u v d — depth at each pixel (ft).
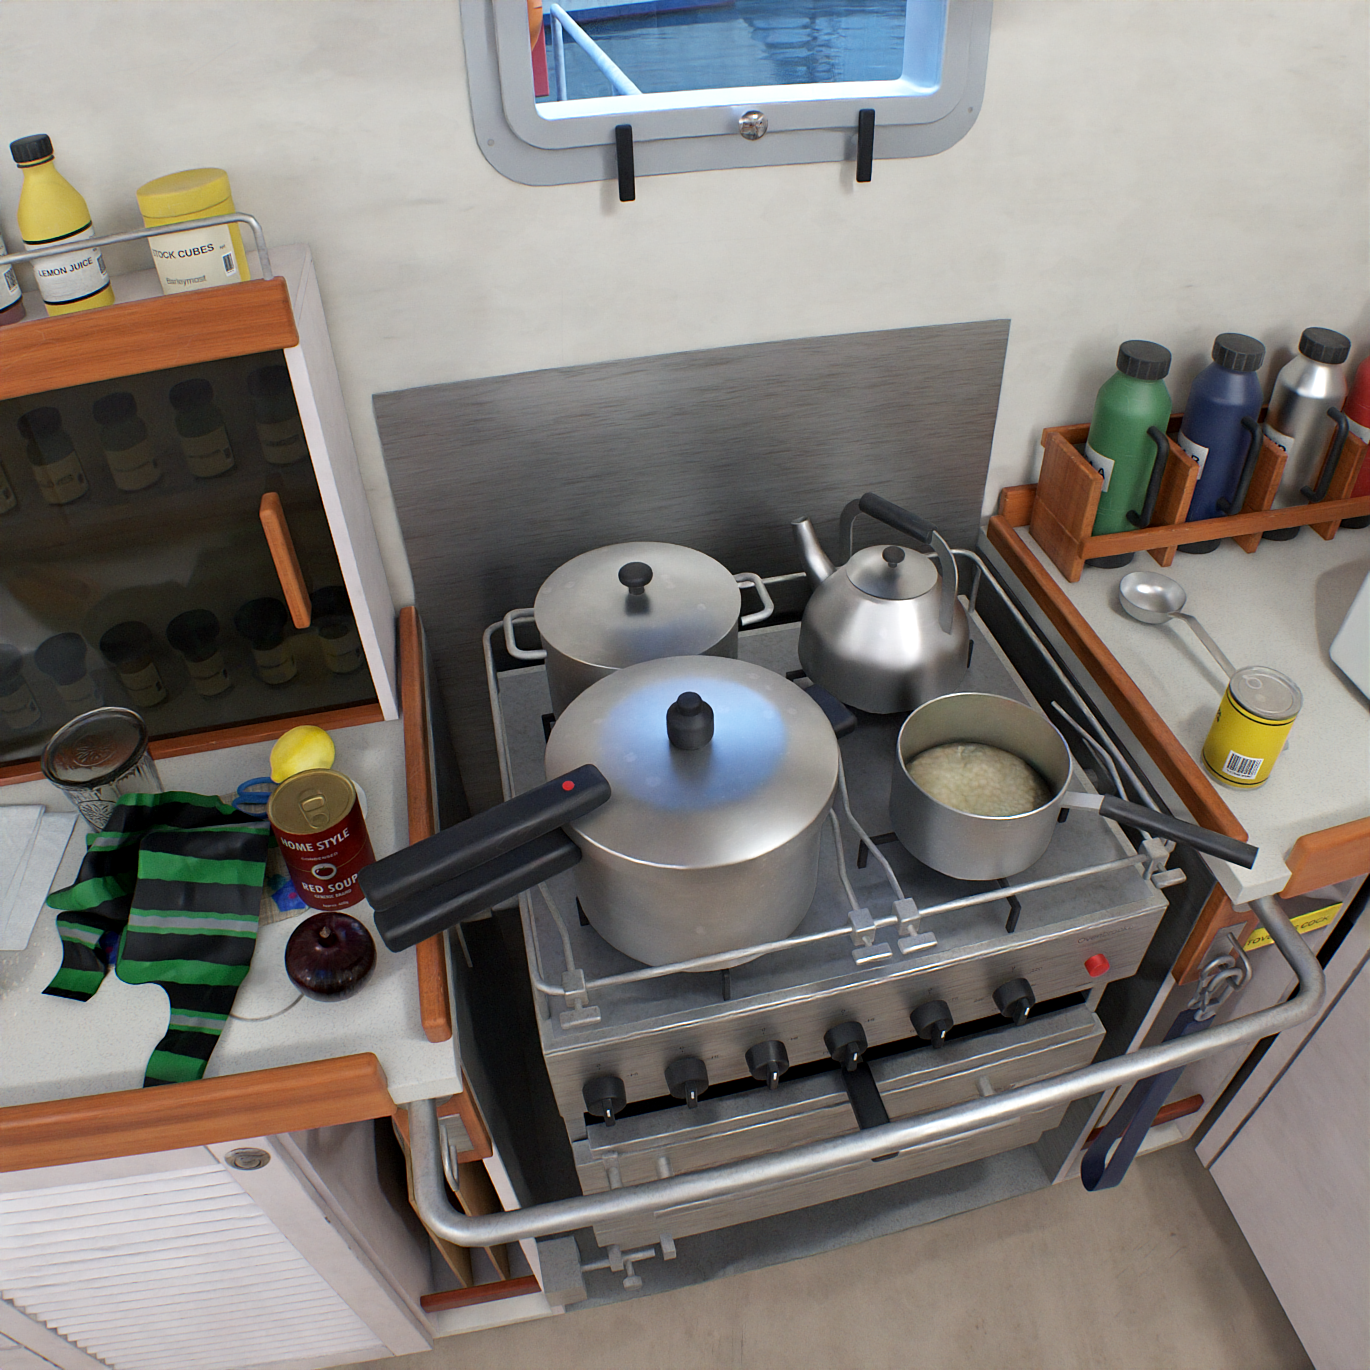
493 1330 4.818
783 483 4.337
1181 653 4.065
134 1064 2.790
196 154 3.021
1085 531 4.238
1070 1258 5.026
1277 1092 4.370
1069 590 4.375
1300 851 3.189
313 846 3.006
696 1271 4.746
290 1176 3.081
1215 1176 4.929
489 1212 4.485
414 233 3.365
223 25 2.807
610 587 3.509
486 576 4.280
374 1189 3.958
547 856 2.705
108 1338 3.742
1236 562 4.519
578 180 3.367
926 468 4.457
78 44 2.723
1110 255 4.015
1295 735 3.711
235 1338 3.937
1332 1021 3.963
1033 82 3.497
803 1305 4.911
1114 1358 4.631
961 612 3.758
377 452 3.837
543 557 4.288
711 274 3.711
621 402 3.931
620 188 3.331
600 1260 3.967
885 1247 5.123
